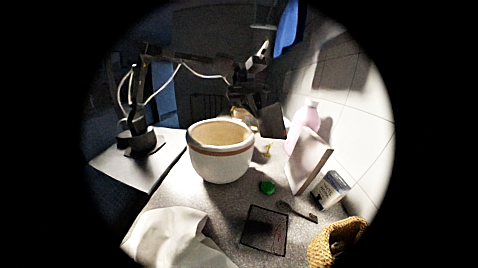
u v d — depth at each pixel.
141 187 0.234
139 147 0.353
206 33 1.373
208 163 0.212
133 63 2.052
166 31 1.769
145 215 0.159
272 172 0.362
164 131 0.560
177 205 0.224
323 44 0.338
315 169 0.213
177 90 1.970
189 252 0.109
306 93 0.532
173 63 1.673
